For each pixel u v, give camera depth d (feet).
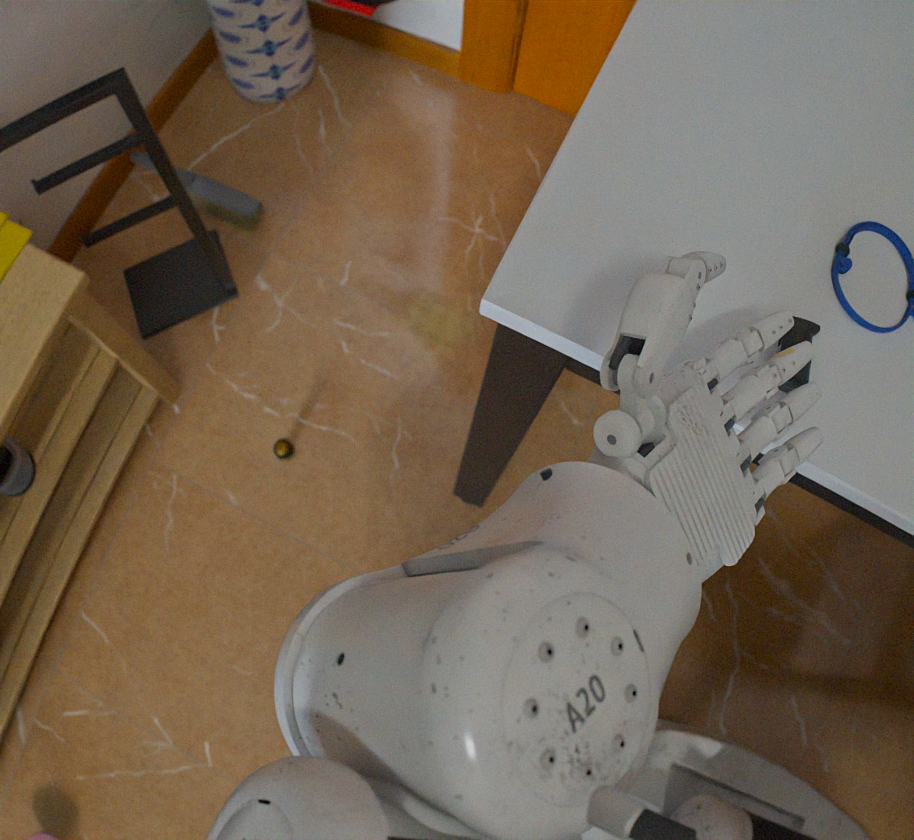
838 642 3.802
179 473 3.926
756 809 2.671
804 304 1.419
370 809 0.521
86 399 3.152
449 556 0.767
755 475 1.112
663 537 0.733
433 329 4.155
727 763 2.654
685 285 0.893
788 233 1.456
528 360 1.657
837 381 1.382
